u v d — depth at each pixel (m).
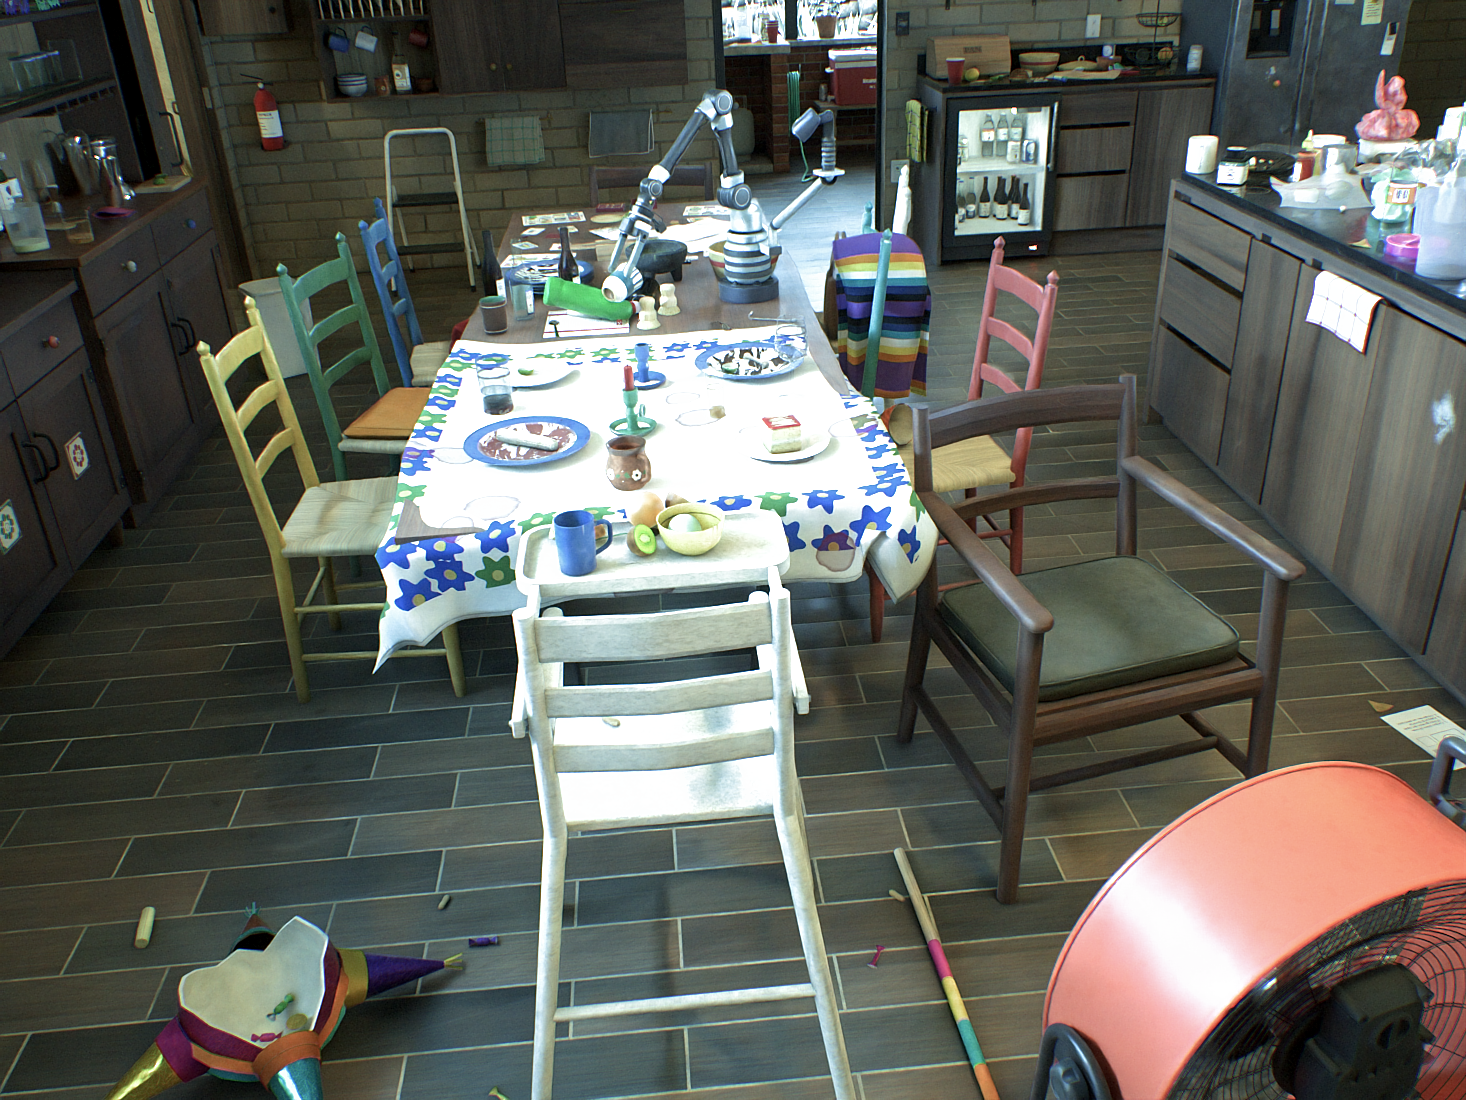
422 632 2.286
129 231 4.057
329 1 6.154
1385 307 3.029
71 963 2.383
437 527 2.304
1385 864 1.433
